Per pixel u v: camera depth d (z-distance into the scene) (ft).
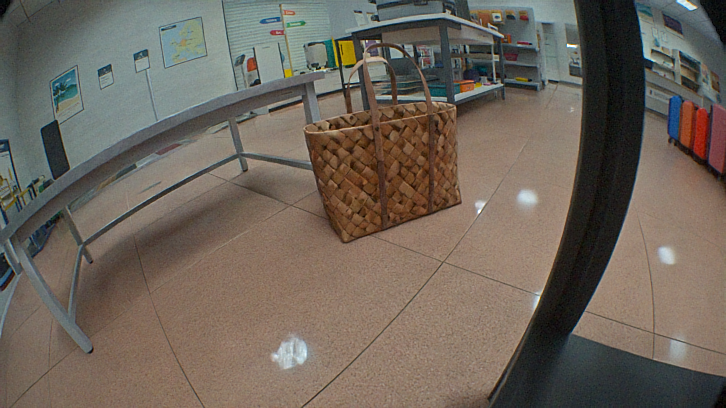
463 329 1.552
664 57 7.448
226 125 10.824
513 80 11.344
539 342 0.619
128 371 1.365
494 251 2.104
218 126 11.130
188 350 1.613
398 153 2.245
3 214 2.380
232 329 1.790
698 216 1.425
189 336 1.732
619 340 1.032
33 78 3.641
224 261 2.537
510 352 1.316
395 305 1.831
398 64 11.301
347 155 2.172
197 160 6.661
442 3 4.266
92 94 6.955
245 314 1.915
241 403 1.266
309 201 3.362
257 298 2.055
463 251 2.181
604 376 0.426
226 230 3.064
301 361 1.530
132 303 2.070
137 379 1.318
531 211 2.479
